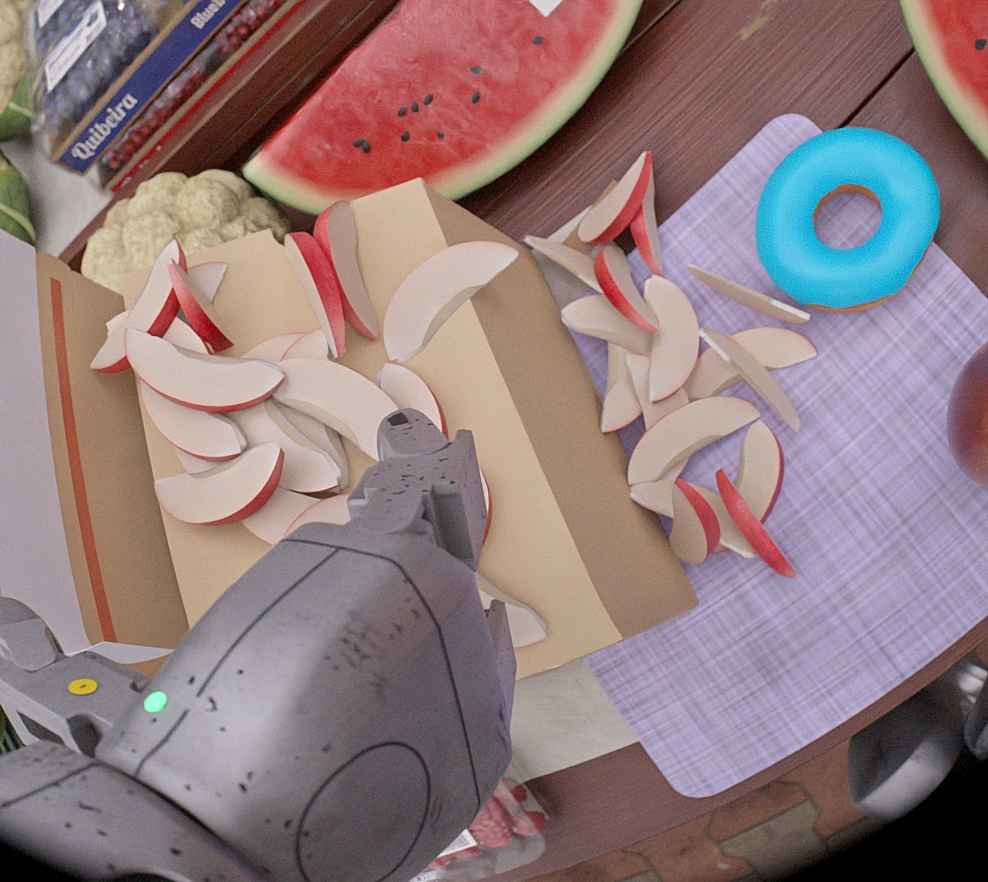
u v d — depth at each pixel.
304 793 0.081
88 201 0.706
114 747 0.084
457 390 0.324
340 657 0.103
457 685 0.119
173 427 0.305
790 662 0.279
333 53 0.628
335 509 0.276
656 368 0.384
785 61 0.453
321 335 0.338
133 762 0.080
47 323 0.329
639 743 0.291
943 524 0.276
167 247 0.363
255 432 0.305
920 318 0.337
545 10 0.483
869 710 0.239
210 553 0.281
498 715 0.128
